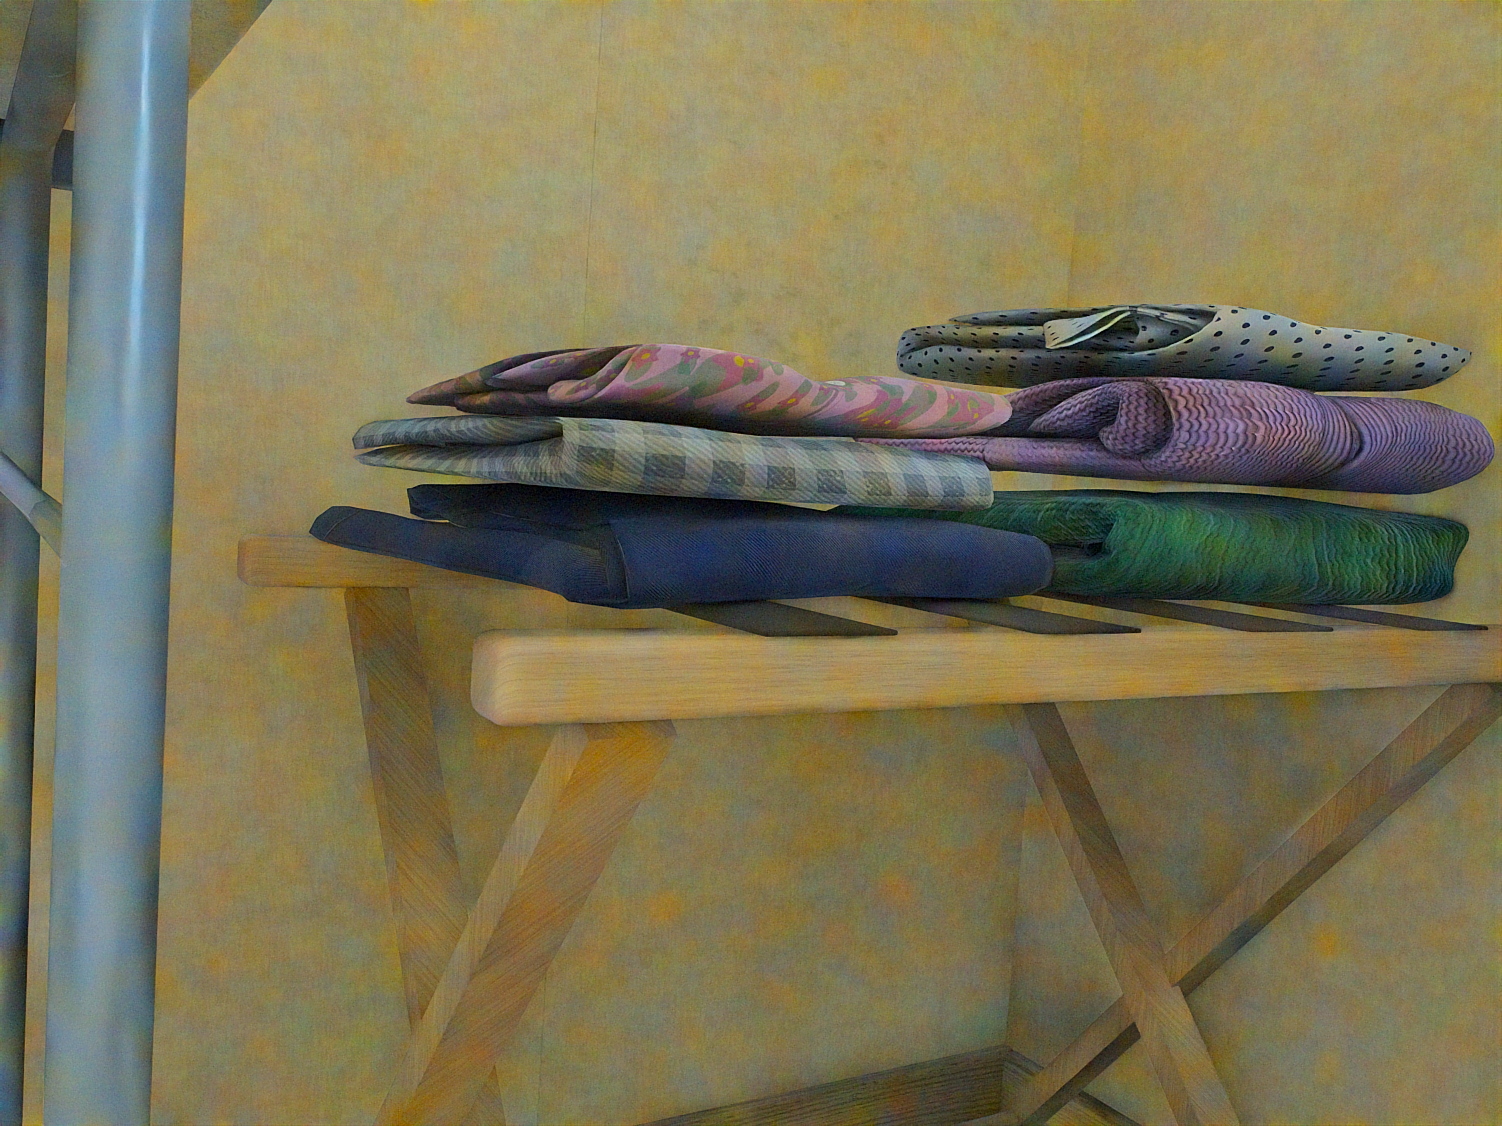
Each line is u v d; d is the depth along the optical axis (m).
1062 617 0.567
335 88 0.796
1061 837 0.924
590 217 0.887
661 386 0.489
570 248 0.882
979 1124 0.974
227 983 0.813
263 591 0.802
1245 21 0.967
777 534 0.506
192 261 0.764
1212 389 0.612
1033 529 0.686
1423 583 0.707
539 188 0.867
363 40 0.802
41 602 0.741
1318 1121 0.898
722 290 0.944
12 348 0.644
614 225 0.897
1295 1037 0.915
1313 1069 0.902
